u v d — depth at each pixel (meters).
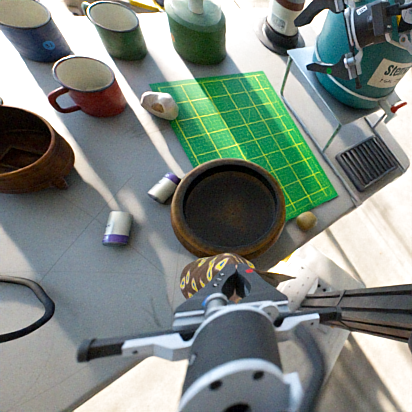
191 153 0.562
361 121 0.838
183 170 0.545
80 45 0.551
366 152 0.788
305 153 0.692
